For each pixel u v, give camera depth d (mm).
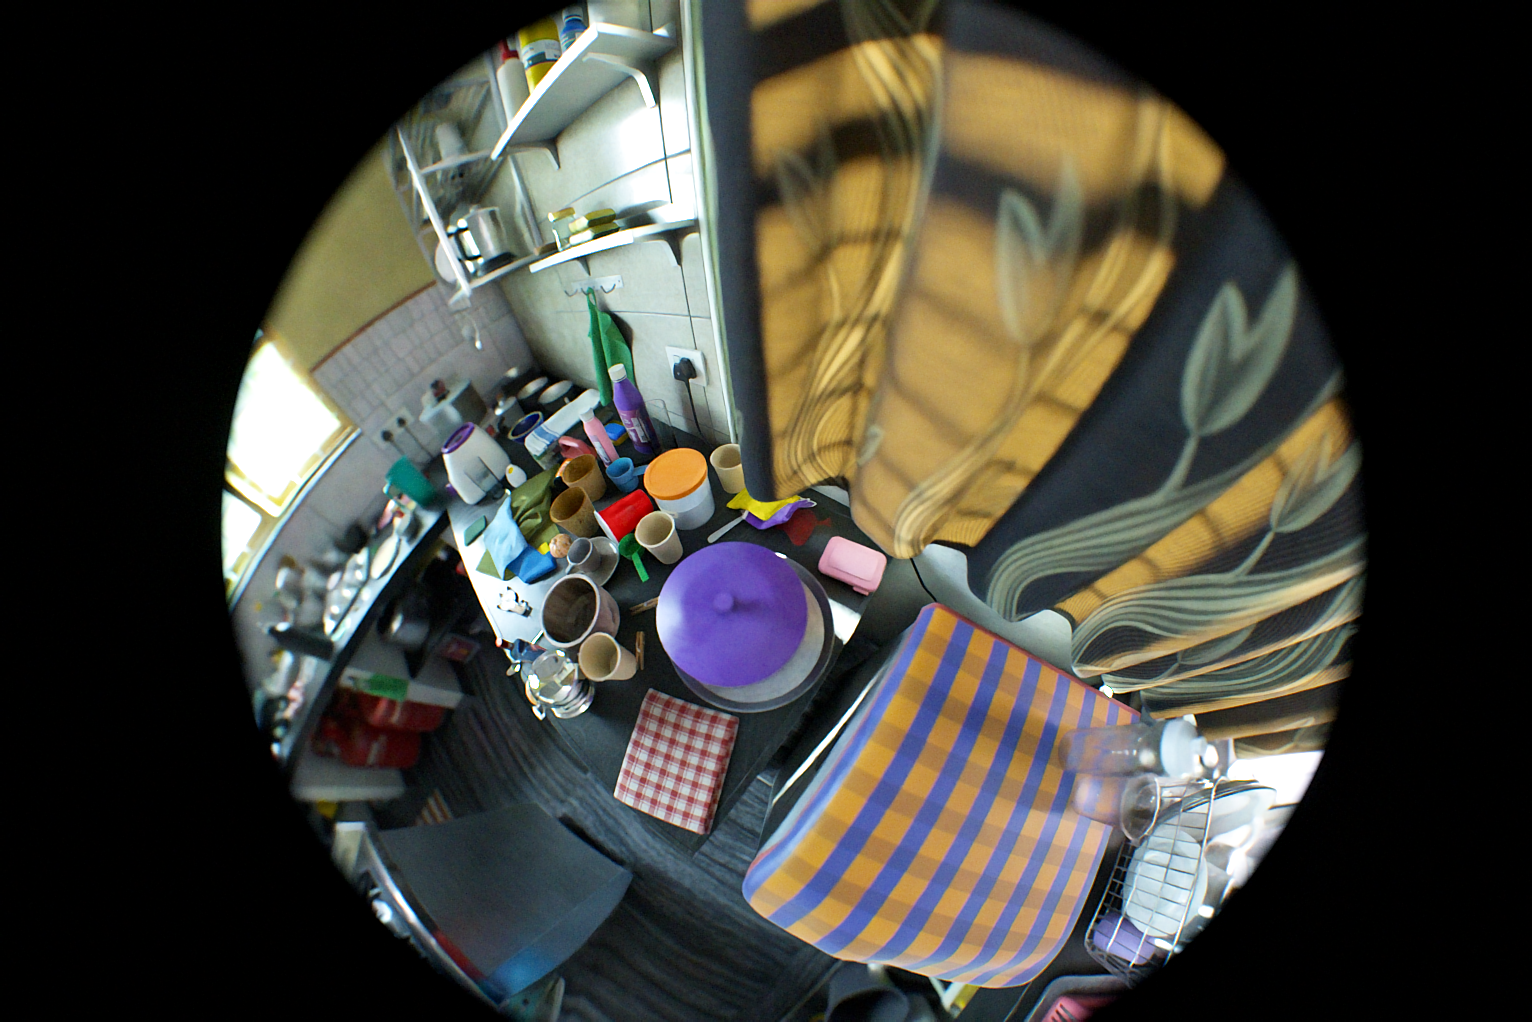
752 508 625
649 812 330
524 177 284
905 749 326
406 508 614
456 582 849
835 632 527
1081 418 227
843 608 552
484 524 628
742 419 408
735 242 206
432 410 591
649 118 173
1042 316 151
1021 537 333
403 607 662
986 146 83
